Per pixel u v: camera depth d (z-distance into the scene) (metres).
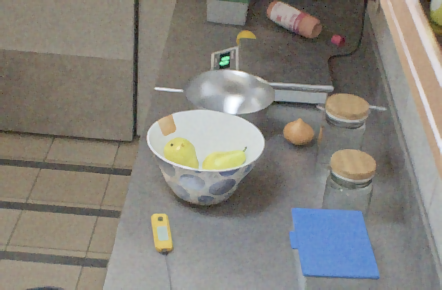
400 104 1.923
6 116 3.523
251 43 2.297
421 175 1.664
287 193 1.778
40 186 3.249
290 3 2.770
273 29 2.564
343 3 2.806
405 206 1.723
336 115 1.711
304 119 2.072
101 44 3.319
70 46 3.330
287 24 2.520
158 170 1.821
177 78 2.221
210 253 1.581
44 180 3.288
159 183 1.776
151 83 3.494
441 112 0.577
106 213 3.124
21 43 3.333
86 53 3.344
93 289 2.752
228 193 1.689
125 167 3.412
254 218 1.690
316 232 1.515
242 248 1.601
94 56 3.349
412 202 1.664
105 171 3.373
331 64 2.370
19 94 3.461
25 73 3.406
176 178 1.640
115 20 3.259
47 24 3.282
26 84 3.433
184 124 1.798
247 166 1.634
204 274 1.526
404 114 1.871
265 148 1.936
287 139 1.946
